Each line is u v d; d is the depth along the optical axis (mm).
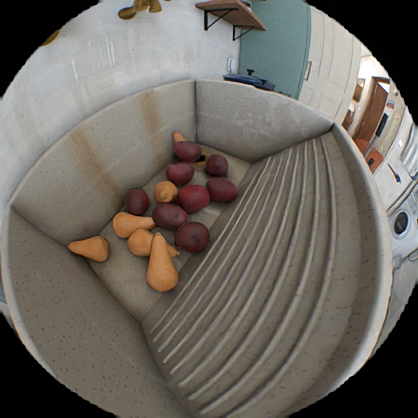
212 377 65
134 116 273
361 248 71
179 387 61
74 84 119
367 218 75
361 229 81
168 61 263
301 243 144
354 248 79
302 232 154
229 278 186
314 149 243
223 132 468
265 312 108
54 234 197
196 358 101
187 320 167
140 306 246
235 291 158
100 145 238
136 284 275
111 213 359
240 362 74
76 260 233
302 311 83
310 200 177
